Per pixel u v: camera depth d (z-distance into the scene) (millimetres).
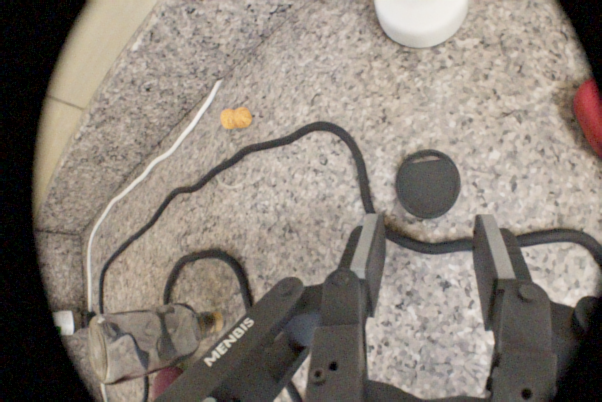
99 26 178
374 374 155
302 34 219
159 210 270
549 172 127
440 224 151
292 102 213
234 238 222
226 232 227
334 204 184
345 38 198
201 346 224
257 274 206
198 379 64
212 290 226
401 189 156
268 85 228
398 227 162
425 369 143
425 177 151
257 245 210
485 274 84
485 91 148
